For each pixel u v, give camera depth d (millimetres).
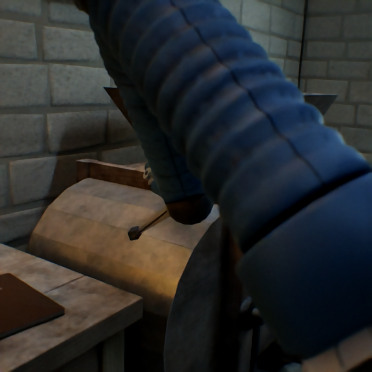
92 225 1166
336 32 2798
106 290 902
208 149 320
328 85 2878
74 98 1490
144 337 1001
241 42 338
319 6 2829
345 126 2864
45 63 1383
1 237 1352
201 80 326
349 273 249
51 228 1223
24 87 1335
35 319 763
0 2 1233
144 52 360
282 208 273
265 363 2126
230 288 1147
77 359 816
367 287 250
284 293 265
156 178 704
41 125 1405
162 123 366
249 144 298
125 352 1051
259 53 350
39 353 692
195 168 340
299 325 268
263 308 285
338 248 249
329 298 256
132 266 1047
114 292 895
